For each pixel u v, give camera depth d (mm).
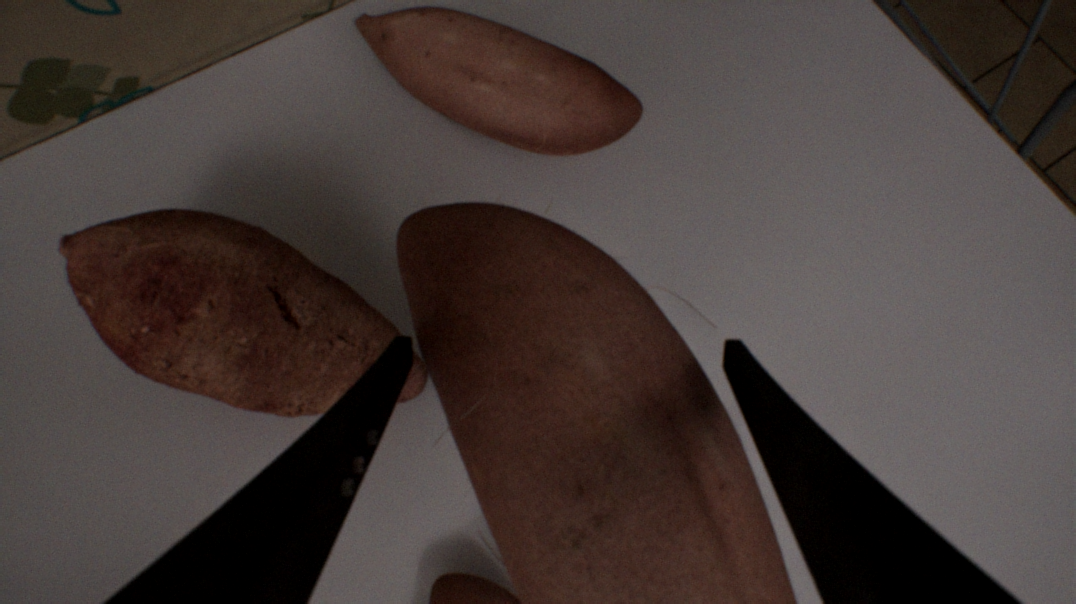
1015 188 445
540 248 161
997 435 393
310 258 391
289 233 395
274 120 416
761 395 135
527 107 381
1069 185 1350
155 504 345
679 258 411
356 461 122
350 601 339
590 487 141
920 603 80
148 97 414
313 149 413
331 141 415
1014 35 1454
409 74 391
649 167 428
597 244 409
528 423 146
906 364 402
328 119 420
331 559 344
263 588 87
